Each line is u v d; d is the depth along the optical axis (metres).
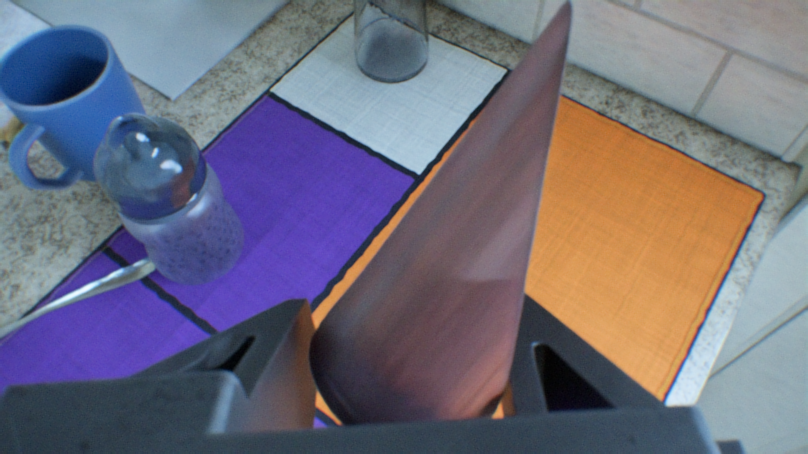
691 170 0.489
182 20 0.591
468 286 0.092
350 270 0.450
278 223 0.473
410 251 0.099
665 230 0.462
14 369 0.417
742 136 0.499
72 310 0.439
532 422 0.069
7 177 0.503
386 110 0.529
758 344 0.702
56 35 0.458
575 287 0.439
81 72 0.490
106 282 0.443
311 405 0.120
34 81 0.468
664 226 0.464
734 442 0.090
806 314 0.619
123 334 0.428
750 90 0.465
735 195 0.477
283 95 0.541
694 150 0.501
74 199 0.490
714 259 0.448
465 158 0.095
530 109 0.087
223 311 0.435
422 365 0.097
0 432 0.075
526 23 0.550
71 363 0.418
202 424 0.073
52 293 0.446
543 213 0.471
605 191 0.481
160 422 0.074
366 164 0.499
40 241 0.471
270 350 0.100
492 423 0.069
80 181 0.499
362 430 0.070
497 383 0.100
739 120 0.490
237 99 0.541
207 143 0.517
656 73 0.505
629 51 0.506
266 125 0.524
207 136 0.520
